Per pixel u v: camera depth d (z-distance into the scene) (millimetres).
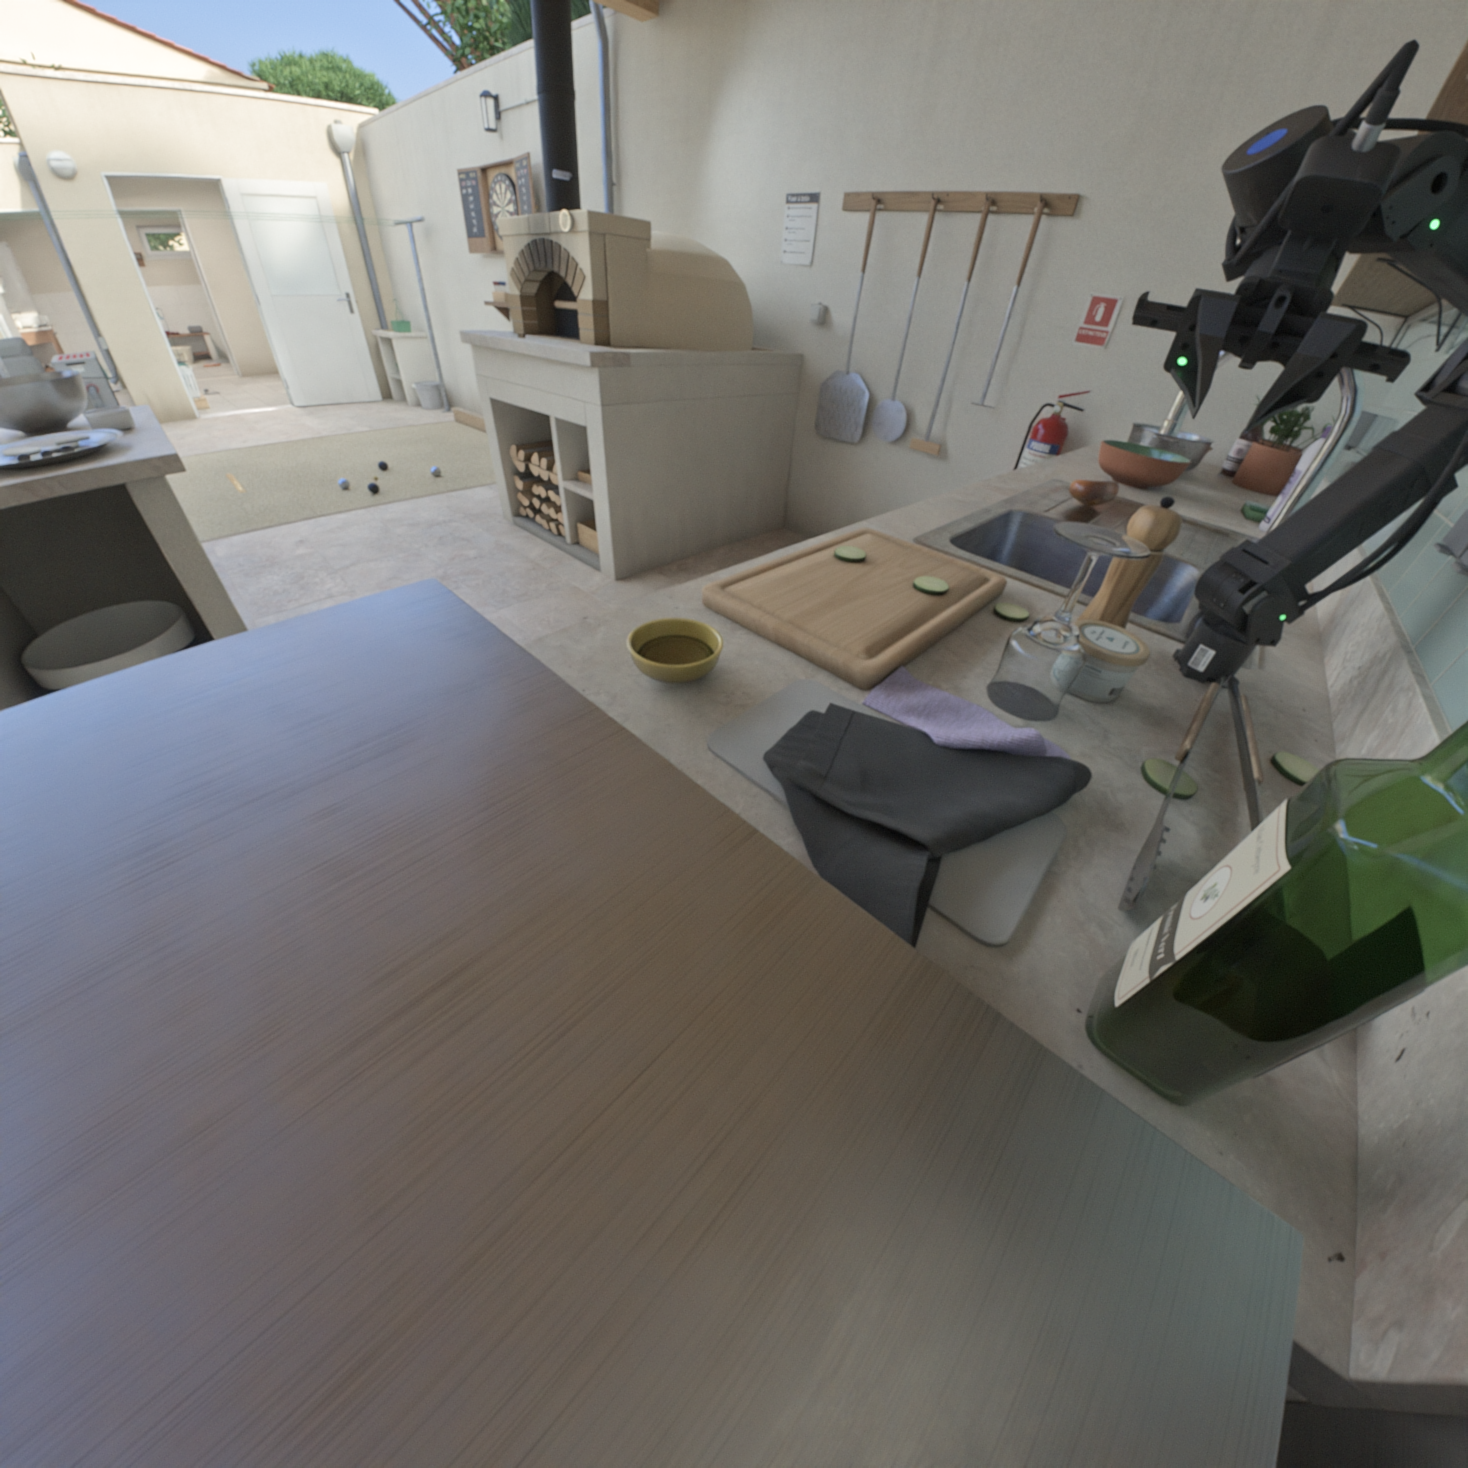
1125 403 2000
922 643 545
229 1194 109
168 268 7721
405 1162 119
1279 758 467
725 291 2357
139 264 7424
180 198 5719
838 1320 105
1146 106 1560
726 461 2785
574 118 1905
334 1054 134
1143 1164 131
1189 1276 113
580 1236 112
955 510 1007
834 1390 96
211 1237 102
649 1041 146
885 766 409
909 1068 146
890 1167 128
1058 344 2056
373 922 164
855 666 495
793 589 612
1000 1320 106
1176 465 1272
